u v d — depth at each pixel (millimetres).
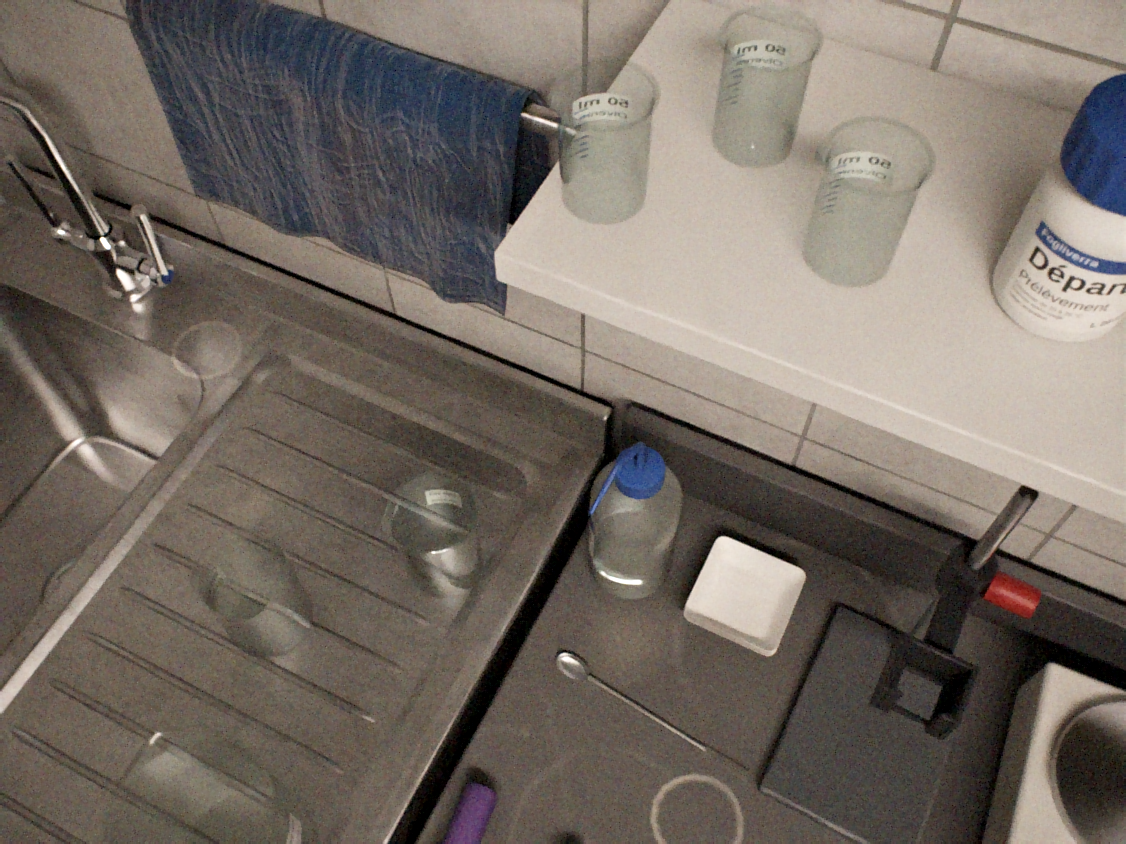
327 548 924
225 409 995
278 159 751
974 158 509
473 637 873
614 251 480
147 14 691
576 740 830
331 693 854
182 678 863
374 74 641
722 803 804
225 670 867
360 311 977
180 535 932
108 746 835
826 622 880
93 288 1073
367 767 824
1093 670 856
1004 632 874
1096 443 425
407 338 963
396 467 966
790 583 882
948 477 811
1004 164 507
